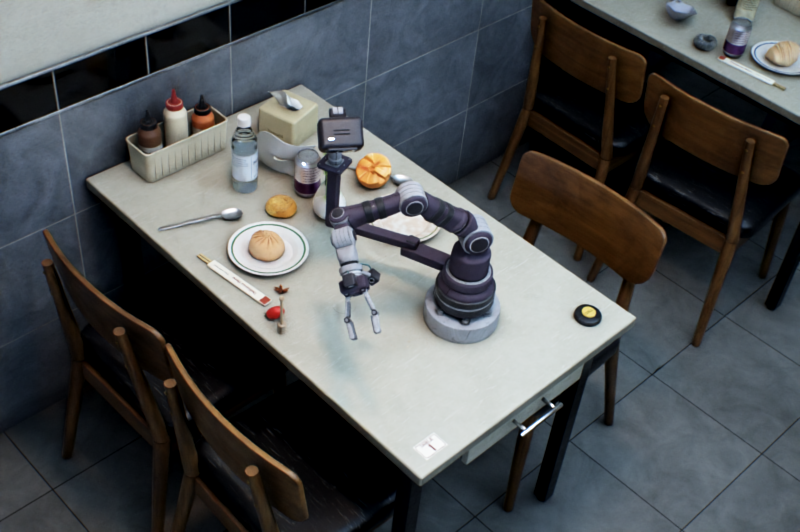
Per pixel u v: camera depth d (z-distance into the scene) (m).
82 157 2.744
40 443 3.079
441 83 3.669
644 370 3.463
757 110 4.586
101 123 2.727
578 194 2.883
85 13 2.524
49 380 3.111
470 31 3.622
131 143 2.749
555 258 3.814
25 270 2.818
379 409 2.314
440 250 2.692
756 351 3.563
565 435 2.862
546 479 2.994
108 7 2.560
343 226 2.209
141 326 2.349
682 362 3.501
